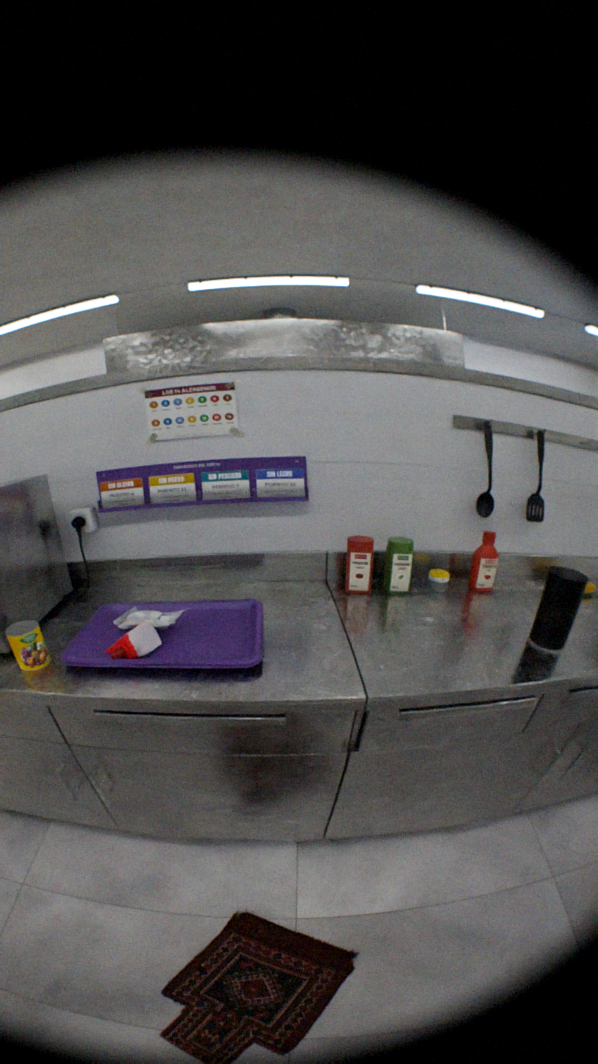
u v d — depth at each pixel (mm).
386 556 1025
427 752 766
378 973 622
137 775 894
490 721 705
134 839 1199
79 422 998
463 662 707
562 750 704
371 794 864
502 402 811
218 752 811
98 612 1006
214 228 1274
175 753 829
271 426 965
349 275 1886
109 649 832
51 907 900
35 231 1040
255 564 1156
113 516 1147
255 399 928
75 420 995
